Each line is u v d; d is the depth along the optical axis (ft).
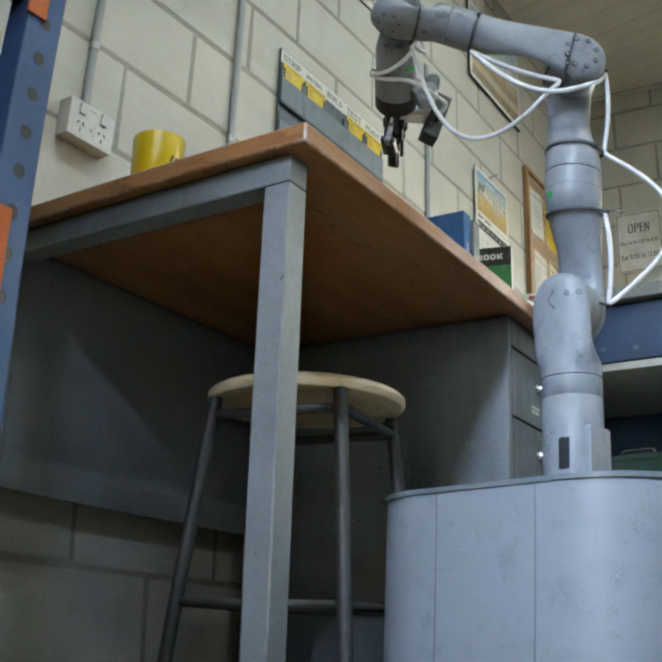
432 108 5.282
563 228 4.936
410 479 6.110
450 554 4.059
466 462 5.934
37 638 5.162
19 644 5.048
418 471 6.095
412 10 5.064
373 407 5.068
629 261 14.623
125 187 4.552
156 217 4.499
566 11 13.361
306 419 5.402
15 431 4.987
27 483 5.007
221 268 5.472
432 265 5.313
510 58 13.170
